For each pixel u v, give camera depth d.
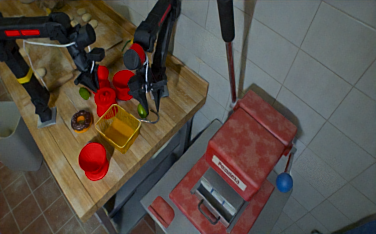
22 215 1.626
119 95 1.111
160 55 1.024
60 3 1.548
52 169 0.905
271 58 0.809
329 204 0.921
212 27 0.944
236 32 0.868
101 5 1.510
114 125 1.041
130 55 0.758
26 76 0.822
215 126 1.178
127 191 1.284
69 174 0.901
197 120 1.384
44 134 0.990
